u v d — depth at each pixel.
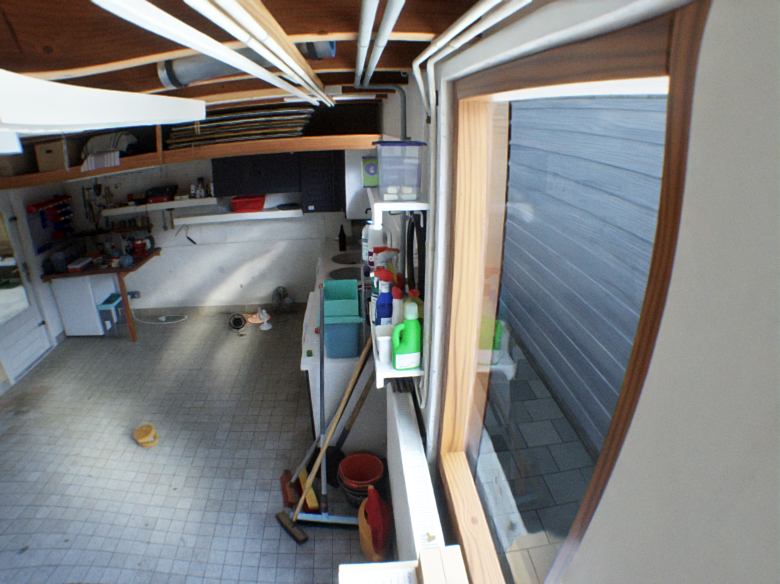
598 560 0.411
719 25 0.231
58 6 0.662
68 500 2.324
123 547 2.064
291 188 4.447
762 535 0.216
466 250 1.268
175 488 2.587
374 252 2.046
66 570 1.883
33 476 2.477
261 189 4.422
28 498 2.299
